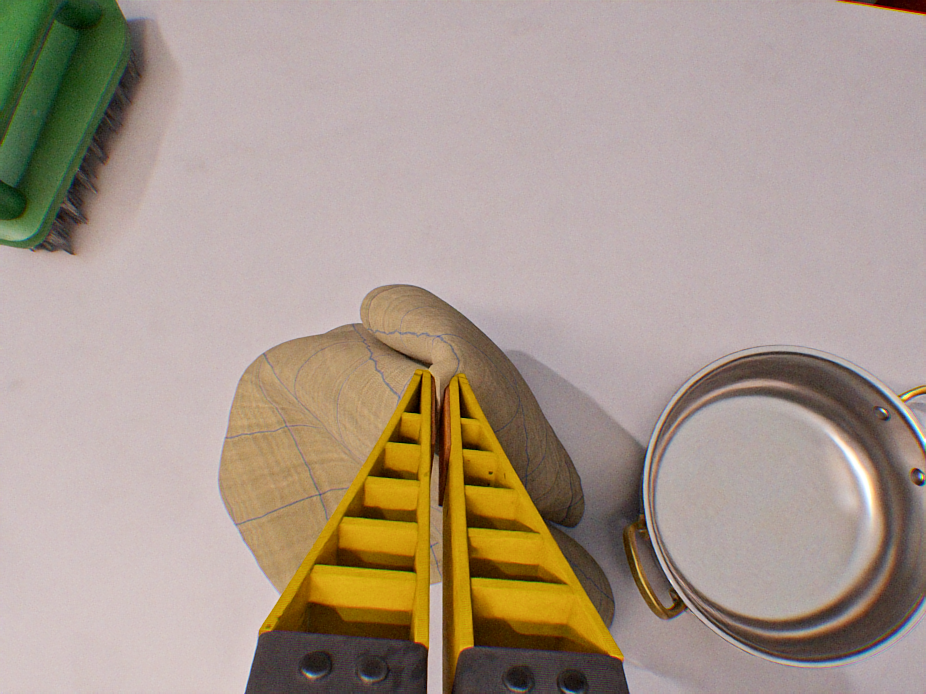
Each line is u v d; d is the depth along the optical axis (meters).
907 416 0.387
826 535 0.411
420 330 0.242
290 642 0.115
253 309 0.430
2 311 0.422
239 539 0.395
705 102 0.483
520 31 0.490
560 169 0.464
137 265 0.433
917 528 0.391
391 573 0.131
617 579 0.400
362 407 0.251
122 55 0.430
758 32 0.500
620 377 0.430
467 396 0.192
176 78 0.467
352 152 0.460
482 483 0.171
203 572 0.390
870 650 0.354
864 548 0.409
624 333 0.437
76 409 0.409
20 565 0.386
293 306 0.431
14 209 0.391
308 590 0.130
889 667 0.394
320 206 0.449
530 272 0.444
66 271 0.430
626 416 0.424
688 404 0.419
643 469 0.372
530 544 0.145
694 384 0.386
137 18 0.478
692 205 0.462
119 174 0.448
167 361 0.419
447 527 0.161
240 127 0.460
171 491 0.400
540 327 0.436
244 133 0.459
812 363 0.399
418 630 0.120
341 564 0.146
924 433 0.384
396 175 0.457
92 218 0.439
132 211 0.442
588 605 0.130
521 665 0.117
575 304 0.441
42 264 0.430
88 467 0.401
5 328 0.419
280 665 0.111
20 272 0.428
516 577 0.148
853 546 0.410
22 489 0.396
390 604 0.132
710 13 0.502
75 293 0.427
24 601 0.381
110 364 0.417
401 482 0.156
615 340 0.436
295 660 0.112
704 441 0.421
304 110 0.466
